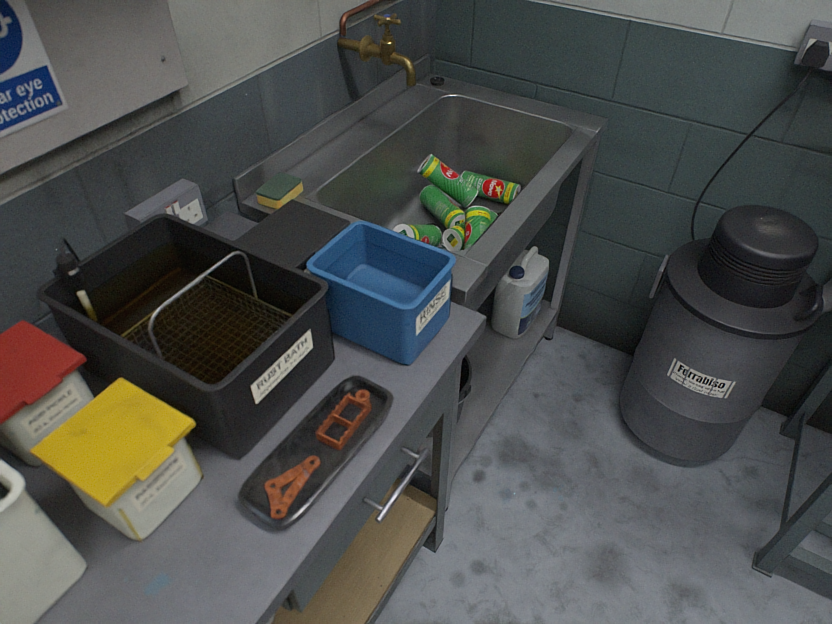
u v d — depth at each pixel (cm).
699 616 158.4
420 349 103.4
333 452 89.9
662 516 178.4
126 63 99.3
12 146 88.7
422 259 105.9
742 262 144.4
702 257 158.4
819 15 136.3
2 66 83.4
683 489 184.8
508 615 158.0
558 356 223.5
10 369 83.8
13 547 65.6
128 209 114.2
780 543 156.7
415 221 178.8
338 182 147.4
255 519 82.6
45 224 101.2
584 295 219.0
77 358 85.4
